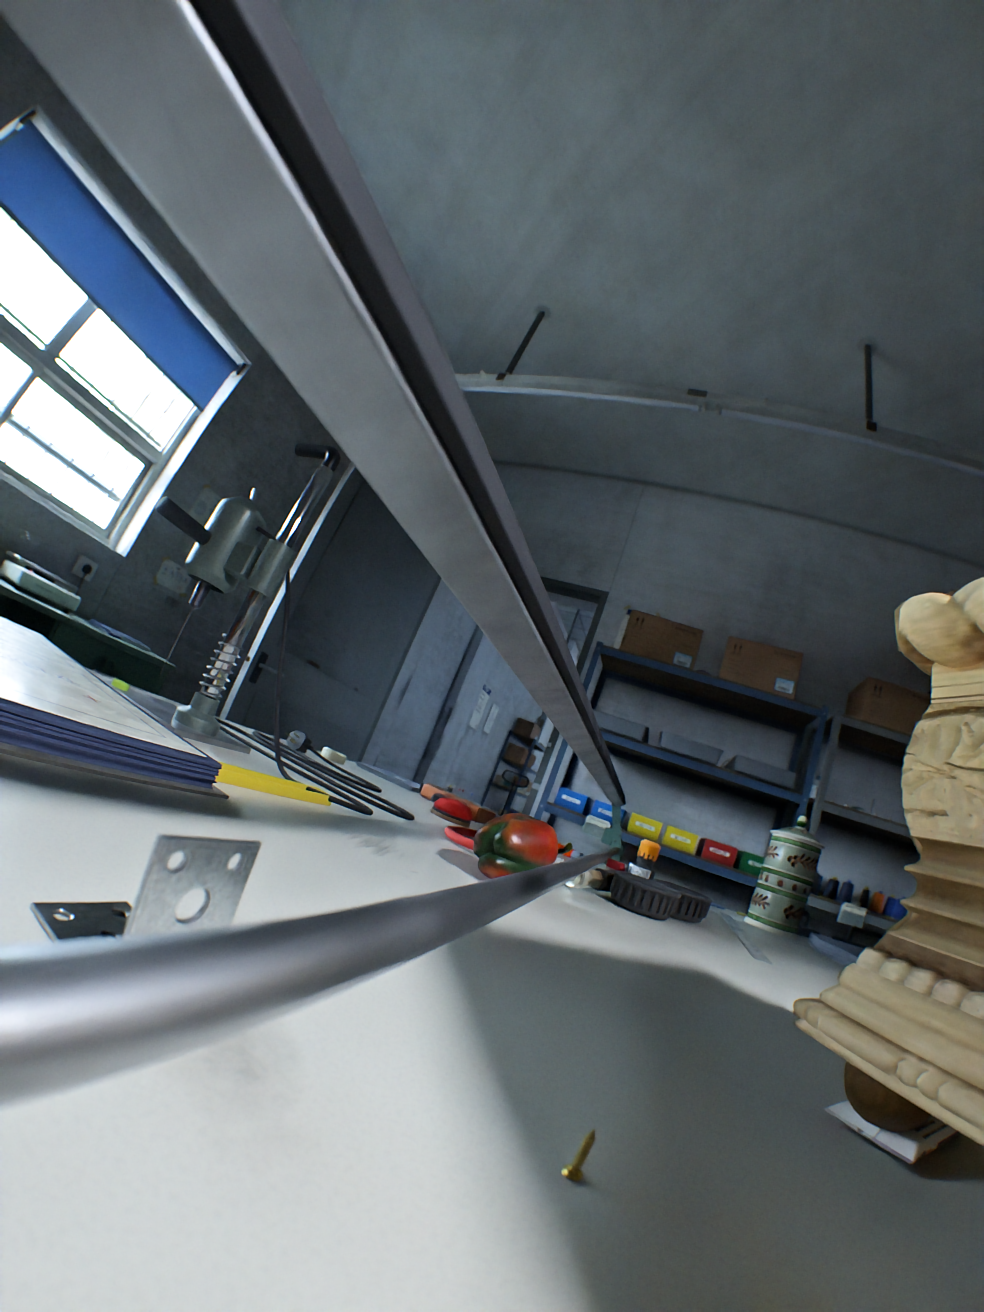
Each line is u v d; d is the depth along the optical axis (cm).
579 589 308.3
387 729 352.8
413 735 491.4
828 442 221.6
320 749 272.2
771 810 235.0
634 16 86.0
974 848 13.1
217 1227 5.2
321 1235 5.9
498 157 149.1
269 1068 10.1
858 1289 6.0
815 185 116.2
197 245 6.1
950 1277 5.8
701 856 204.9
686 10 79.4
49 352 140.9
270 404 237.3
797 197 123.2
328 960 8.2
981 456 131.8
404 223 191.6
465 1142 10.1
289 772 62.3
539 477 347.4
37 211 105.9
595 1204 8.8
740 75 92.8
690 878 236.0
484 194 167.4
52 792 18.6
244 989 6.2
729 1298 6.0
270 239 6.4
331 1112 9.4
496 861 45.1
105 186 119.5
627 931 46.0
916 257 119.9
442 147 149.9
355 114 140.5
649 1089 15.5
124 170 121.9
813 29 70.6
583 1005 22.8
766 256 150.2
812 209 124.6
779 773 201.2
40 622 134.3
